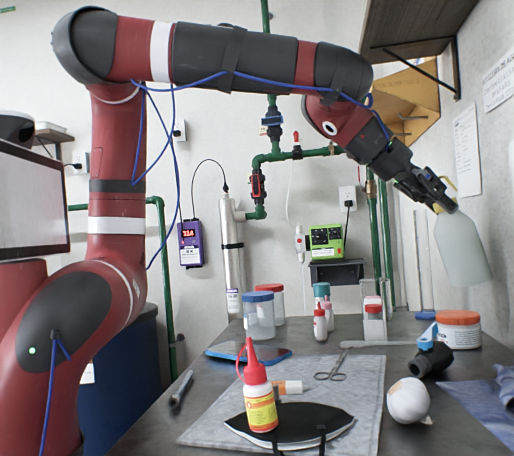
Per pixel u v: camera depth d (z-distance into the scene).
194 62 0.605
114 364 1.631
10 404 0.536
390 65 1.684
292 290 1.950
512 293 0.727
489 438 0.432
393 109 1.307
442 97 1.034
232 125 1.980
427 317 0.949
